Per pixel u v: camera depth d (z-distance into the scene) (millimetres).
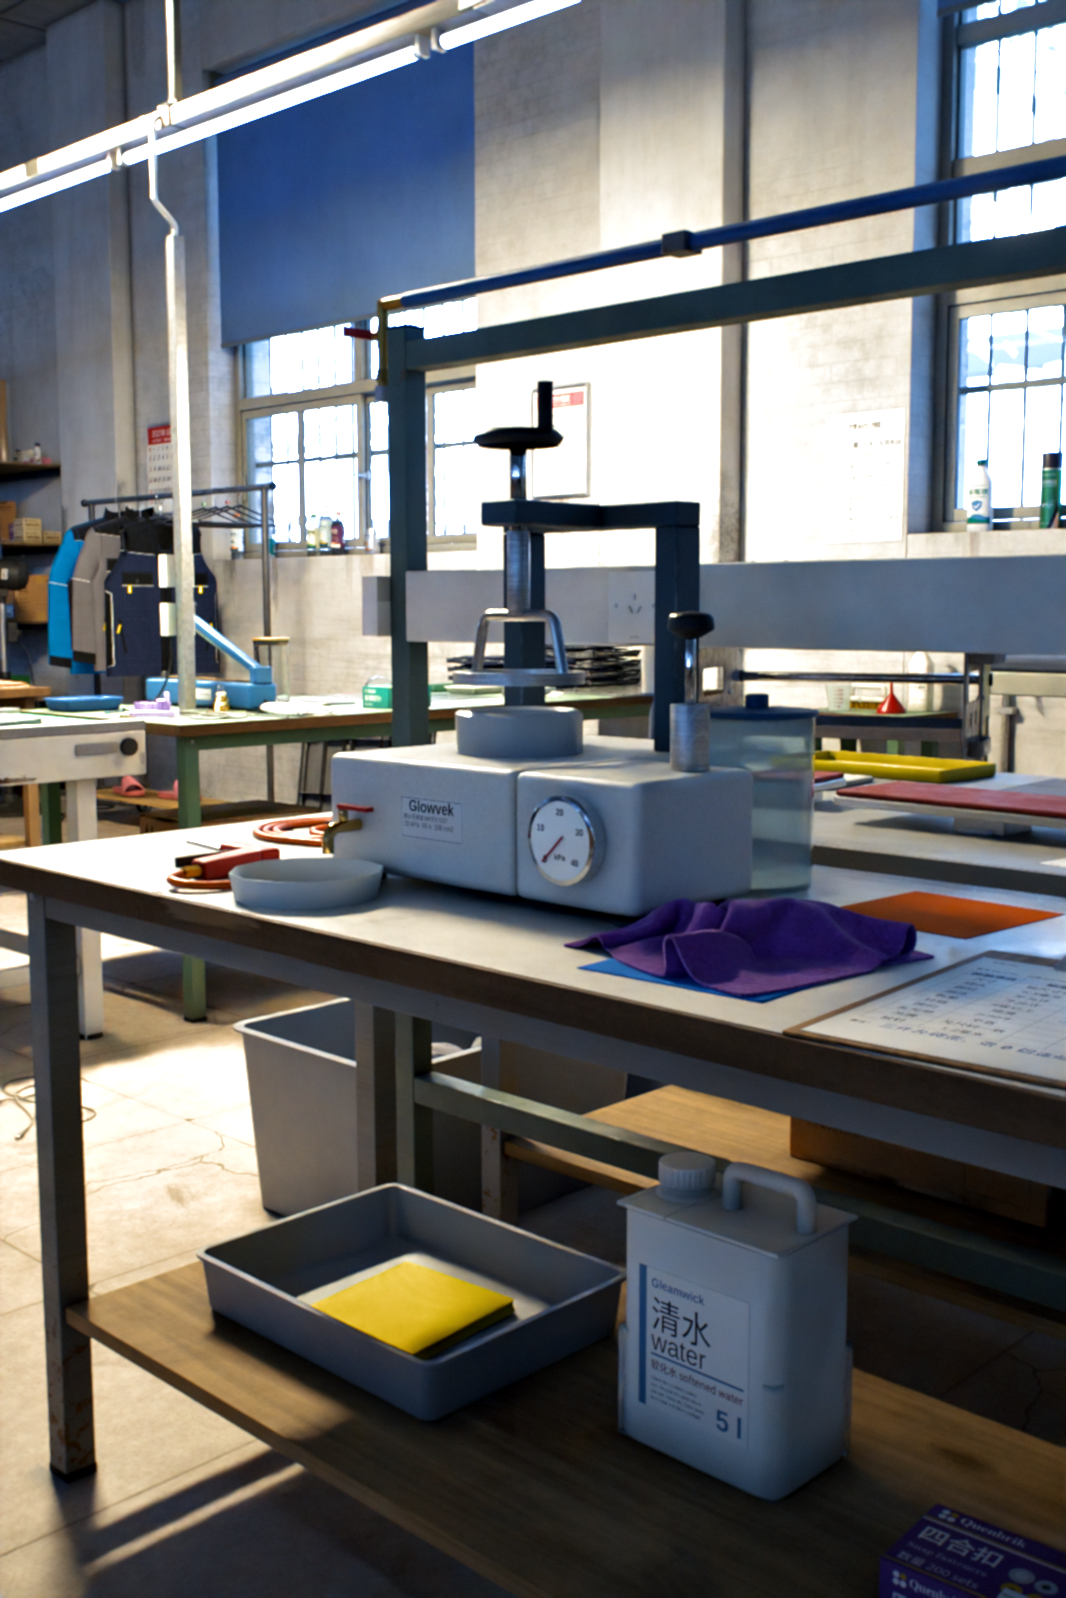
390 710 4311
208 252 7603
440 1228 1976
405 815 1551
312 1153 2599
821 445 5283
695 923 1247
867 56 5040
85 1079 3474
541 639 1780
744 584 1840
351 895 1485
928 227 5040
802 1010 1098
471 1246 1937
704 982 1166
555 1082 2717
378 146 6754
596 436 5969
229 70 7507
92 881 1629
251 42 7215
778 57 5270
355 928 1382
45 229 8594
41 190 4581
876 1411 1598
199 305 7664
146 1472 1891
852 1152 2208
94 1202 2754
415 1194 2009
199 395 7726
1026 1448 1526
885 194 1688
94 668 7260
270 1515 1801
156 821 4309
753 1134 2380
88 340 8163
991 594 1624
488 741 1574
